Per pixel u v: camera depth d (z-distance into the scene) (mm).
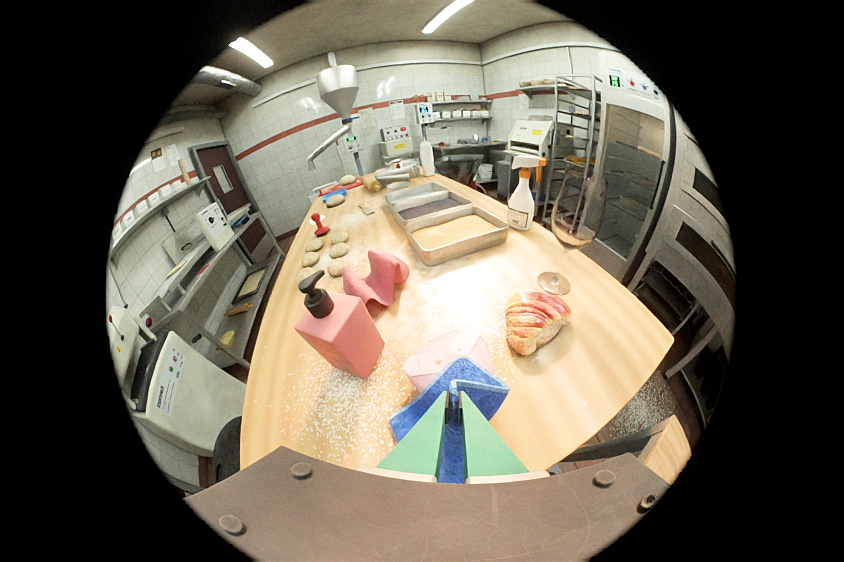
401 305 419
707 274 372
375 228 715
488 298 397
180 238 1078
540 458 188
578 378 249
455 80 2323
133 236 503
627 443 242
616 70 379
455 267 482
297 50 1128
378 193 1071
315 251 662
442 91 2436
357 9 633
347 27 982
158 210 792
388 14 863
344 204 1035
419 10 831
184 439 428
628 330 277
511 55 1550
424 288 445
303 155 2547
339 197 1030
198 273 998
